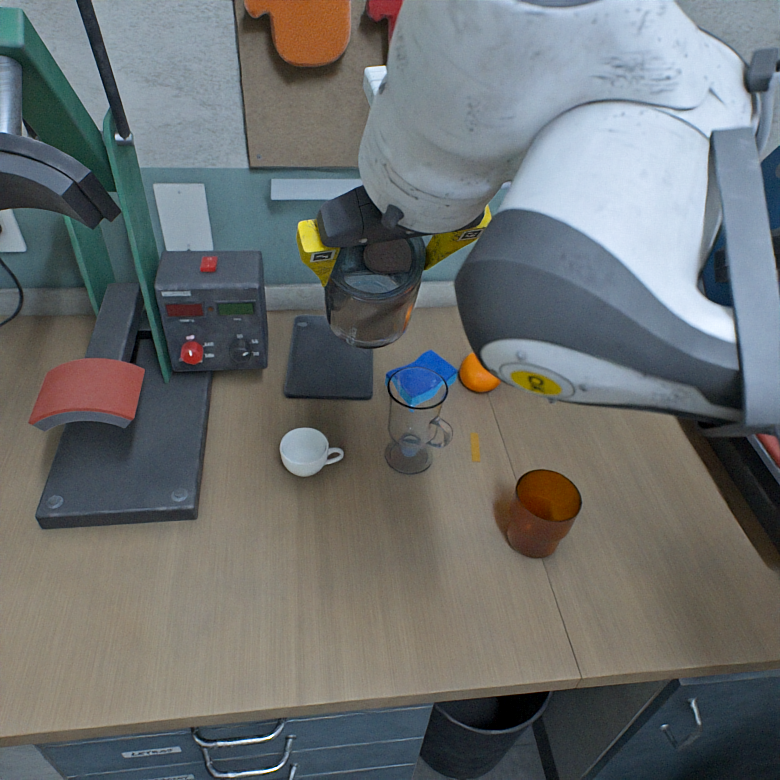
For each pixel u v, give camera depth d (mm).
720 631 760
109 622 725
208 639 717
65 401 682
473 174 332
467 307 284
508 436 966
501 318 265
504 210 282
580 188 261
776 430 239
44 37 833
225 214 1031
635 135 264
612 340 249
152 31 842
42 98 594
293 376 1025
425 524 844
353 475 895
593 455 949
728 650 744
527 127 289
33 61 543
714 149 265
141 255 822
